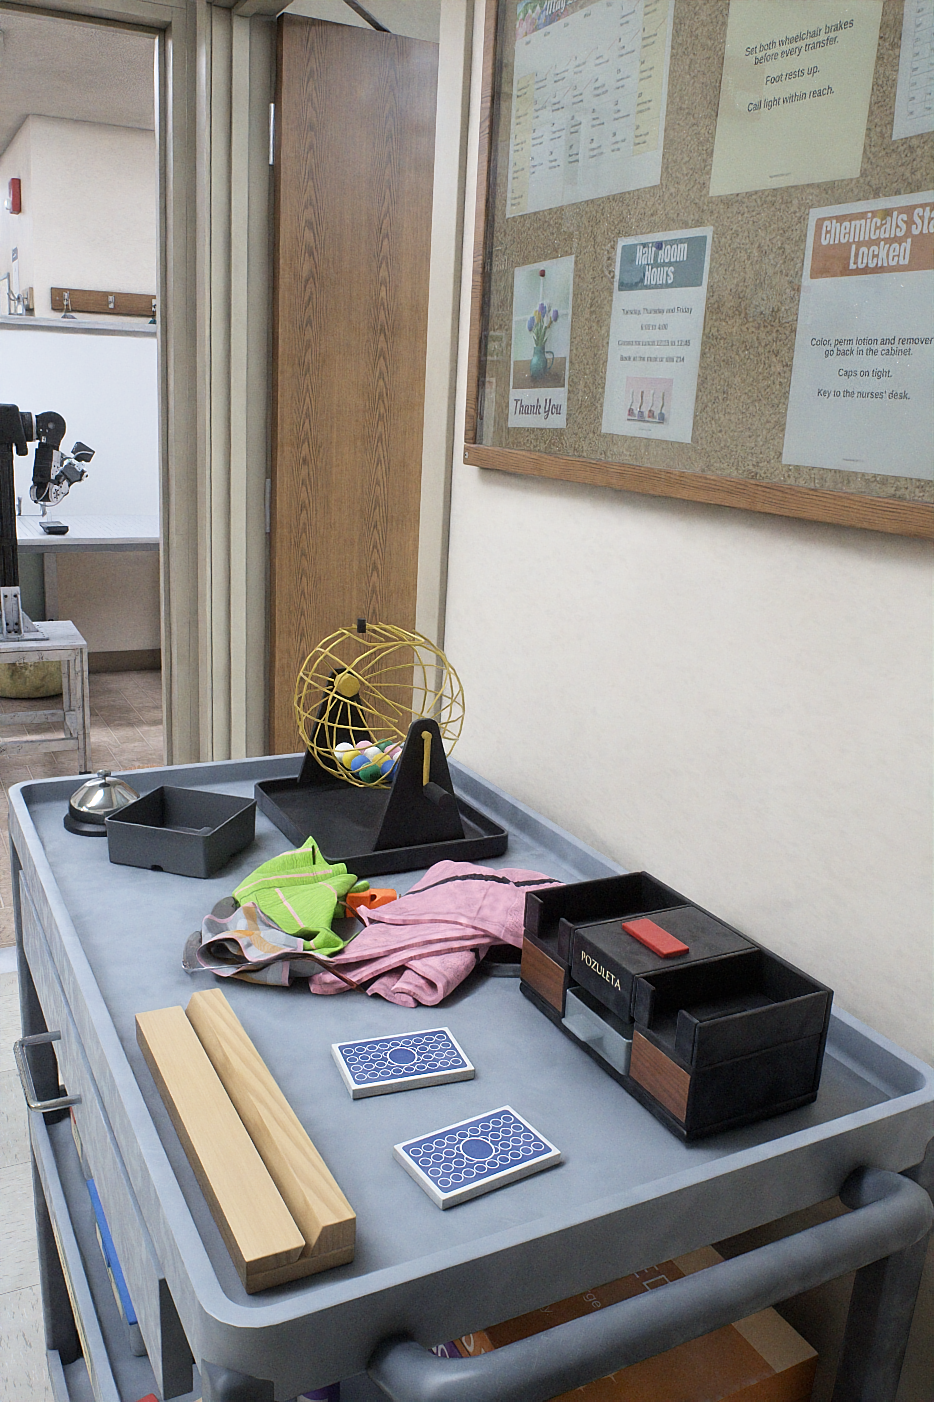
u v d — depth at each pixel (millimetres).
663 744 1083
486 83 1230
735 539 971
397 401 2497
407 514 2577
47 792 1219
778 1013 715
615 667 1143
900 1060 770
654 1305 557
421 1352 537
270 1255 573
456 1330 578
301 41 2210
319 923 943
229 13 2183
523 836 1205
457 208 1339
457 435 1405
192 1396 949
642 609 1096
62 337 4675
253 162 2277
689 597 1031
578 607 1195
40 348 4648
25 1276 1714
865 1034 798
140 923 969
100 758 4122
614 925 813
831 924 904
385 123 2328
